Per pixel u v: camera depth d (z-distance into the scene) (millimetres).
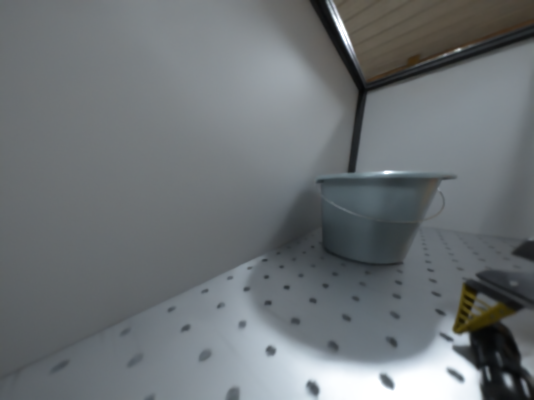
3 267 139
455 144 584
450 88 565
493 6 1779
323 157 573
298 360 165
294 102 393
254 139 321
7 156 131
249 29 268
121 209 190
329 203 383
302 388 142
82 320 183
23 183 138
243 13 255
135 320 212
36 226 148
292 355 170
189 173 240
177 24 196
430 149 628
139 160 194
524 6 1778
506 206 541
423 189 289
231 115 273
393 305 241
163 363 162
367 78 2974
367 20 1935
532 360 166
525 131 489
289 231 492
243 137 300
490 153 539
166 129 208
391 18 1911
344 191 337
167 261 240
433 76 584
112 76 165
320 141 533
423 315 223
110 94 166
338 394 138
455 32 2082
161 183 215
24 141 135
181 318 216
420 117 627
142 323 208
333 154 636
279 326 204
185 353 171
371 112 724
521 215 525
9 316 146
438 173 262
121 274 201
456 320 187
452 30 2057
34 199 144
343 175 311
